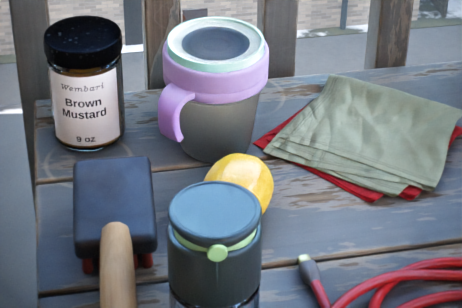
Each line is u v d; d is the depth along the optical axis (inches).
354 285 26.21
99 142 31.23
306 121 32.84
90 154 31.34
